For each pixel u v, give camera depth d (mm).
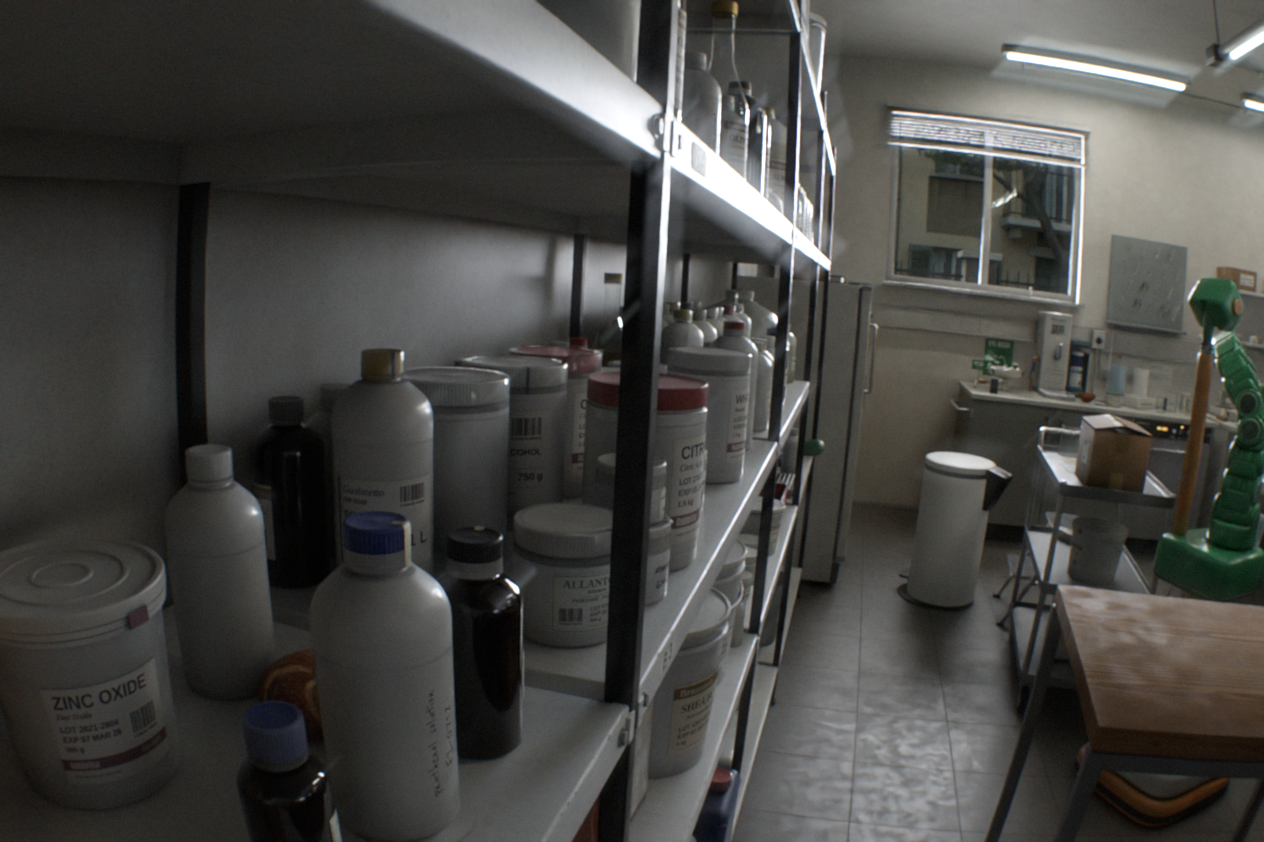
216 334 713
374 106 488
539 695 574
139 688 377
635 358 526
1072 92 4556
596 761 497
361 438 659
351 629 365
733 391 1190
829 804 2141
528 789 456
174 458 672
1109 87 4435
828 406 3729
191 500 489
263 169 566
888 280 5183
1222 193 4347
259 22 287
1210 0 2619
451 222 1151
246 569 506
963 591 3594
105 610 349
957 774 2261
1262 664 867
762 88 2041
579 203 1255
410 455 677
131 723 370
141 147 541
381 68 386
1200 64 3477
